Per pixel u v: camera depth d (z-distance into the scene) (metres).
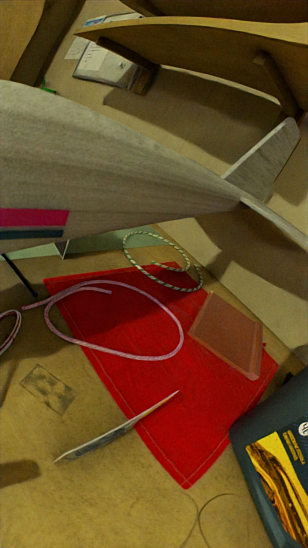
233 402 0.272
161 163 0.171
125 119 0.707
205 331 0.352
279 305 0.460
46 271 0.318
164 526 0.118
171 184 0.193
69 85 0.931
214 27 0.212
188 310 0.391
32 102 0.090
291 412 0.173
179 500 0.149
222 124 0.495
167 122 0.599
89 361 0.240
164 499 0.148
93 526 0.104
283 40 0.160
